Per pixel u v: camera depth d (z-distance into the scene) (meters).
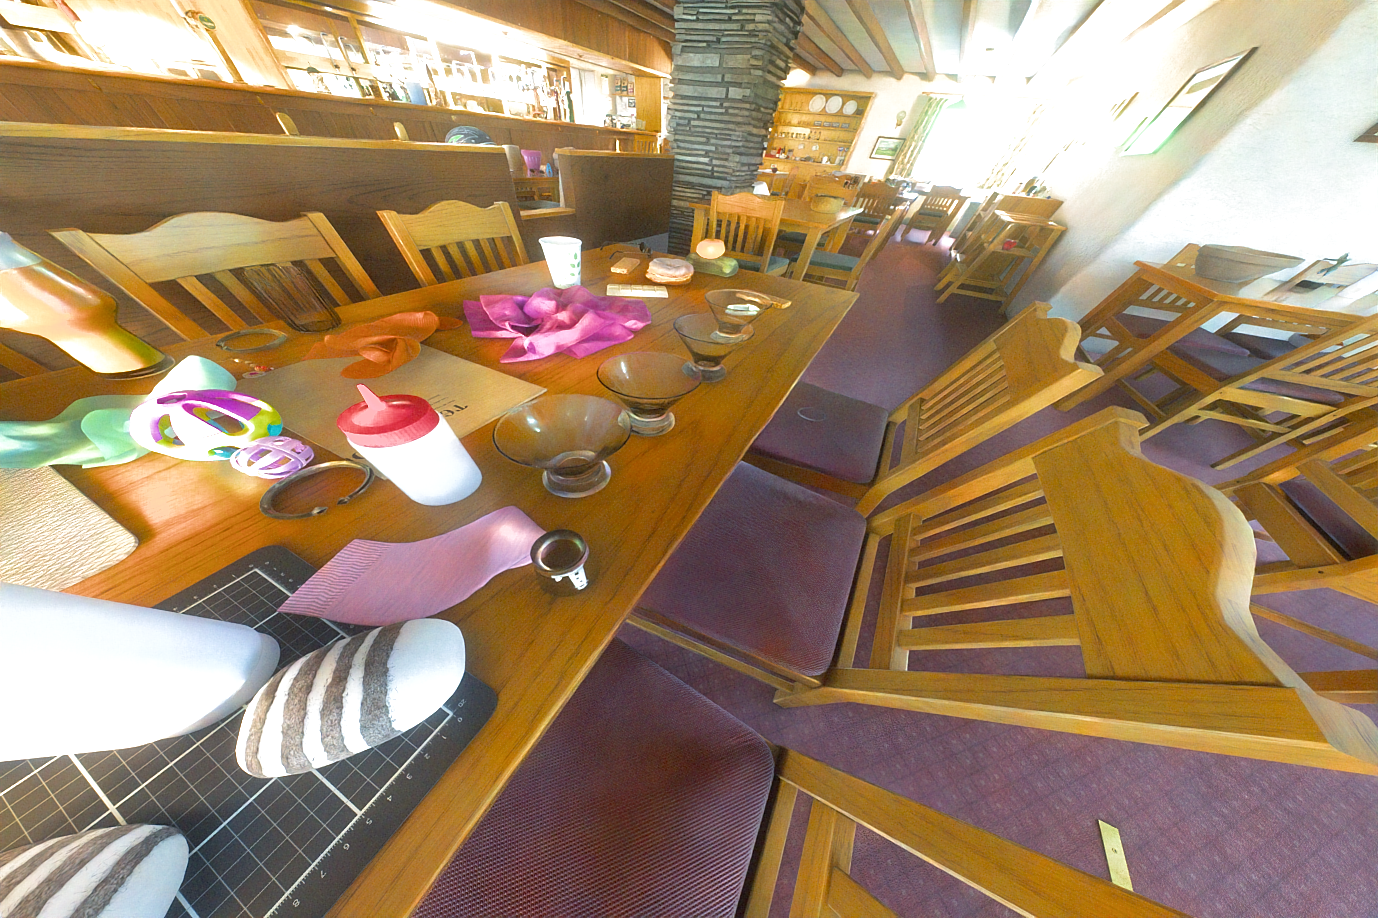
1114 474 0.334
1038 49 3.928
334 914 0.155
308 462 0.338
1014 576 1.052
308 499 0.315
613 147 5.662
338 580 0.260
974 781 0.692
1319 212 1.729
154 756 0.186
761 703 0.761
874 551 0.654
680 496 0.352
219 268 0.678
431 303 0.660
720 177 2.550
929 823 0.245
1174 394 1.817
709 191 2.646
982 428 0.568
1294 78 1.528
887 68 5.426
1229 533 0.241
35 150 0.774
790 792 0.399
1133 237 2.040
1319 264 1.601
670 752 0.388
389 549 0.283
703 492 0.359
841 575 0.578
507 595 0.265
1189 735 0.198
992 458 1.477
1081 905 0.170
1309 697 0.174
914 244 5.233
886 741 0.729
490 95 5.300
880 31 3.810
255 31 3.432
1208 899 0.600
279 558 0.270
